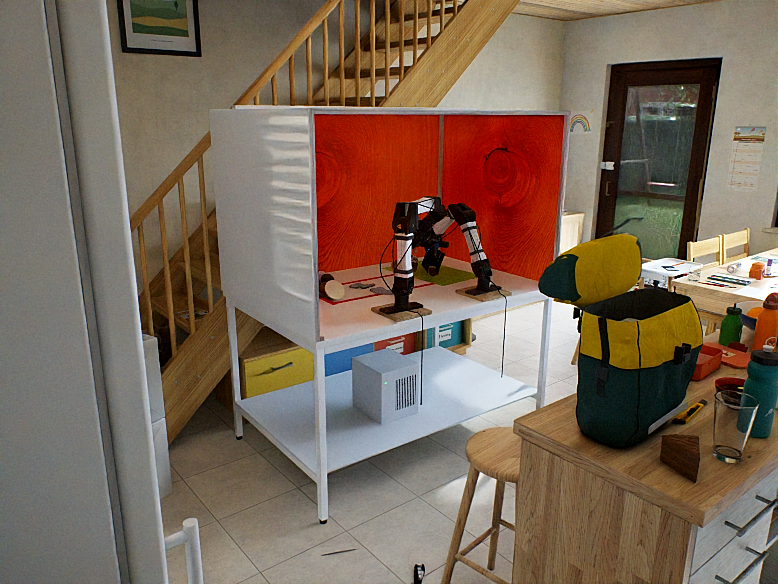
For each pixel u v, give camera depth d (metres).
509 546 2.528
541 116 3.142
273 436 2.933
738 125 4.745
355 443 2.867
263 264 2.682
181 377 3.181
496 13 3.986
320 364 2.464
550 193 3.172
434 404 3.256
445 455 3.202
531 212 3.292
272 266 2.612
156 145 3.730
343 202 3.456
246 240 2.789
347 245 3.535
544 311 3.271
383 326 2.607
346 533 2.603
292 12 4.083
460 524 2.064
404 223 2.659
